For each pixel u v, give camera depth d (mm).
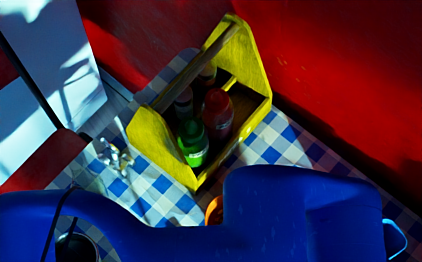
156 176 1510
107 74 2346
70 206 787
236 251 763
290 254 763
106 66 2301
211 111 1382
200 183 1459
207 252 768
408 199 1490
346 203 841
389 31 1115
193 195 1493
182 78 1308
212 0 1455
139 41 1923
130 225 794
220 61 1523
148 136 1397
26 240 798
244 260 759
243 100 1559
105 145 1538
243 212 779
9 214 795
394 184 1485
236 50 1433
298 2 1237
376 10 1100
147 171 1515
